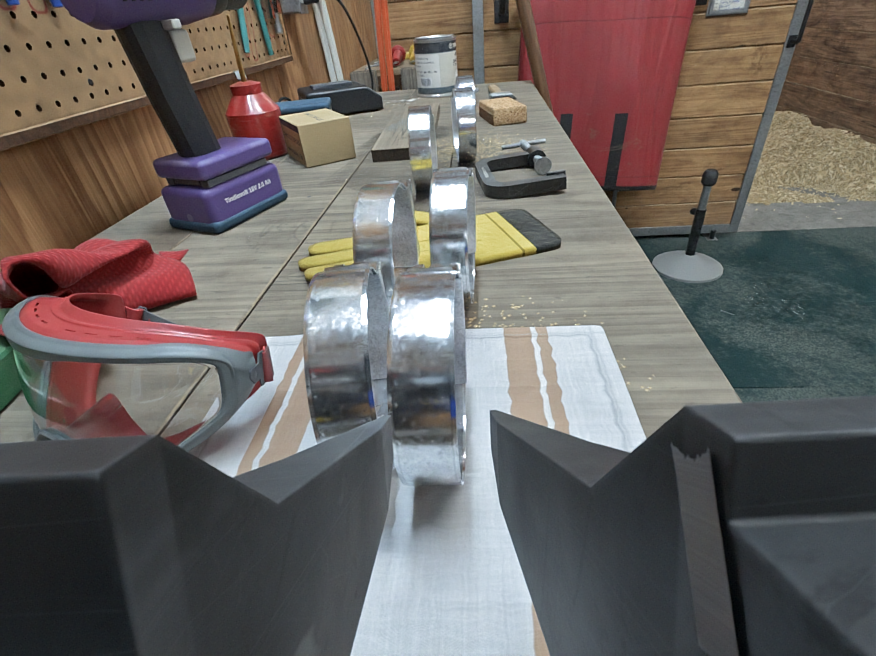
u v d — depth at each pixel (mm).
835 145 2967
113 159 576
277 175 559
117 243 368
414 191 570
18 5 437
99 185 554
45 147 487
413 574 181
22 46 439
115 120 580
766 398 1443
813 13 3445
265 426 255
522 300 344
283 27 1018
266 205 549
